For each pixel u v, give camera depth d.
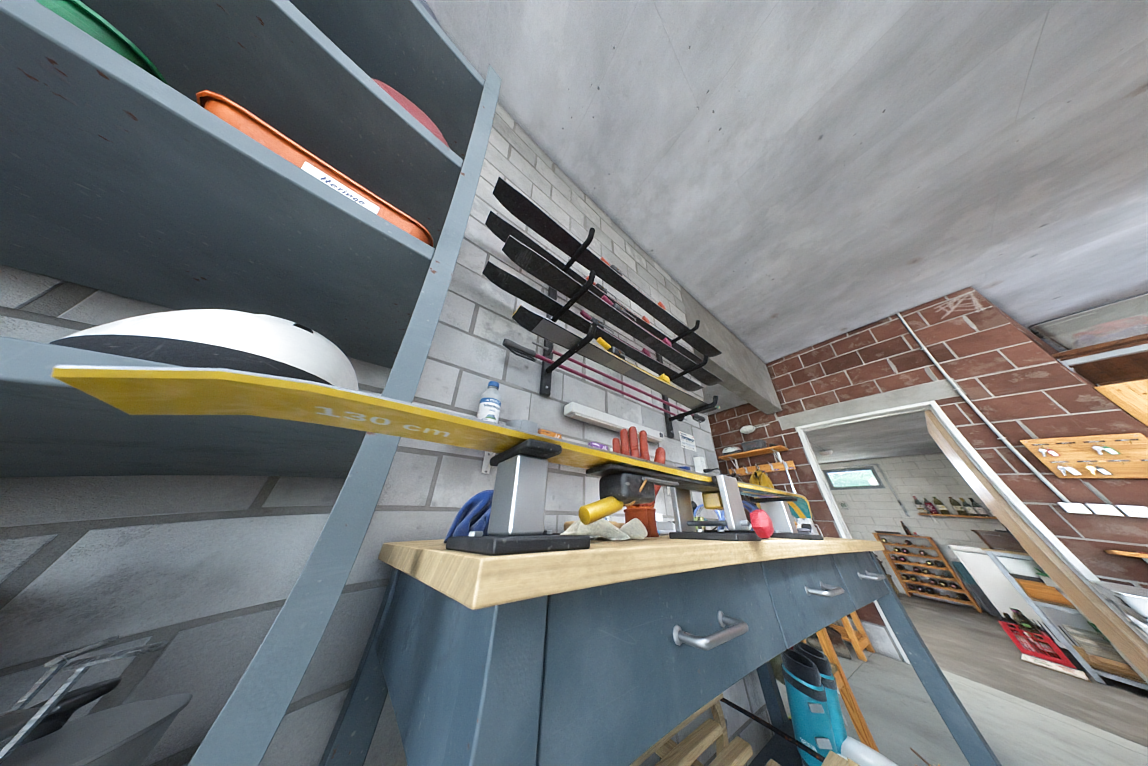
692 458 1.648
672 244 2.257
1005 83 1.689
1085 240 2.522
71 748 0.344
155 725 0.365
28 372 0.231
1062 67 1.687
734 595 0.440
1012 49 1.601
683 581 0.374
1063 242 2.514
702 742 0.689
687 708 0.310
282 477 0.570
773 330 3.246
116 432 0.317
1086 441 2.271
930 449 5.306
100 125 0.346
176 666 0.472
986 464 2.467
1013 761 1.691
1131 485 2.177
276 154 0.364
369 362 0.708
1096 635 3.354
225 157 0.351
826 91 1.590
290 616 0.246
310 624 0.250
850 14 1.422
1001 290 2.888
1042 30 1.576
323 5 0.653
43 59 0.316
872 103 1.653
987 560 3.912
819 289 2.721
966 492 5.229
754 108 1.606
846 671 2.204
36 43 0.309
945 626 3.726
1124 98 1.835
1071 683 2.803
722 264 2.433
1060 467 2.282
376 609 0.589
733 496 0.514
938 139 1.825
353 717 0.484
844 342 3.301
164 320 0.323
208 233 0.430
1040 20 1.552
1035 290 2.924
